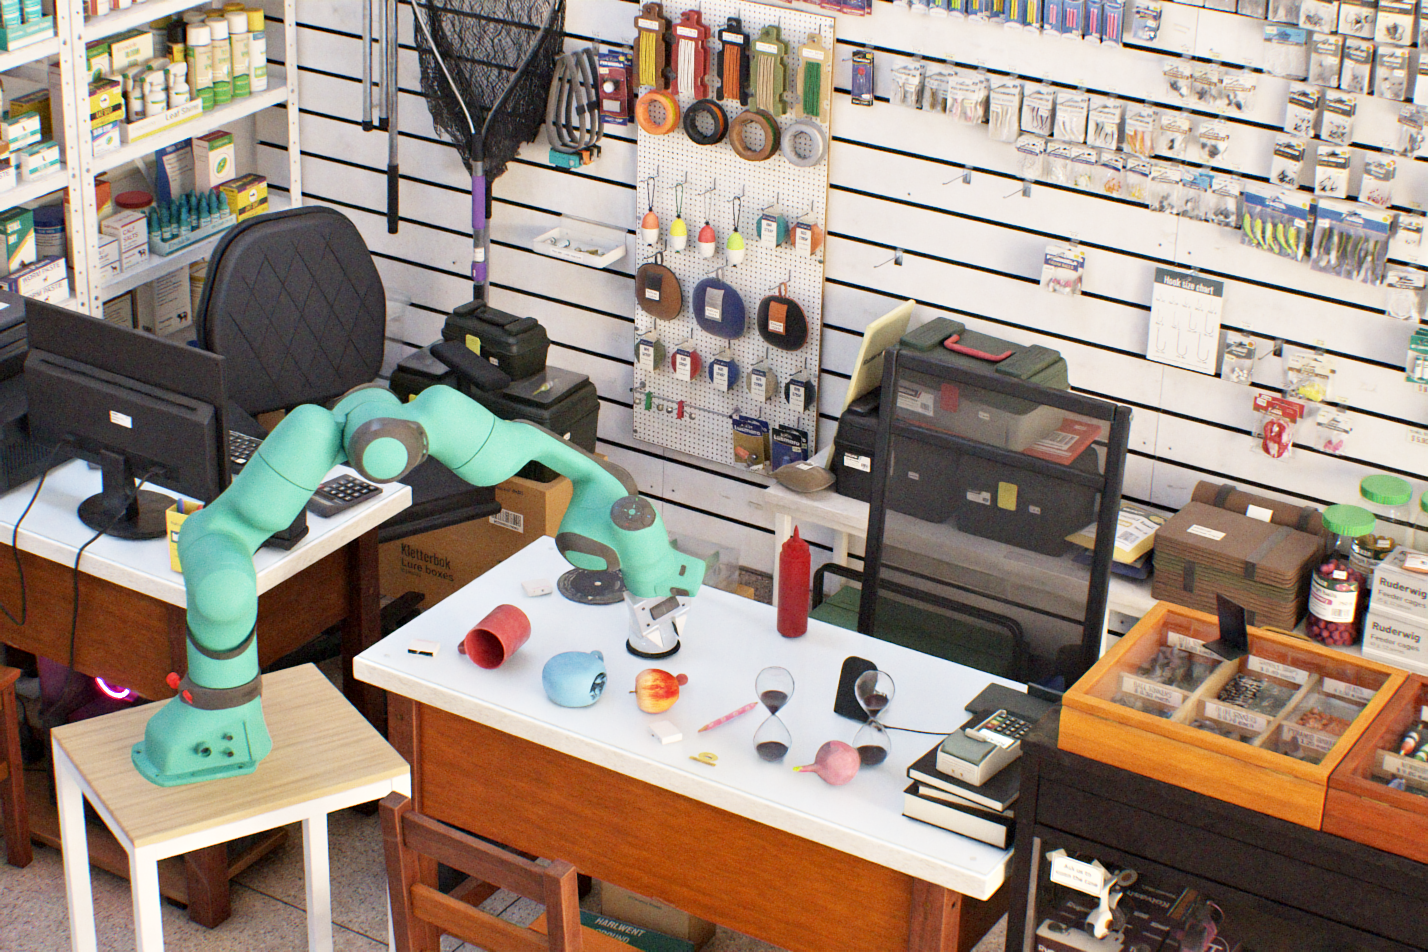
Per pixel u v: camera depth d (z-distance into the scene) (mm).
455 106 6417
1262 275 5527
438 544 6431
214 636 4272
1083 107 5571
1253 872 4003
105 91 6142
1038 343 5864
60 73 6110
